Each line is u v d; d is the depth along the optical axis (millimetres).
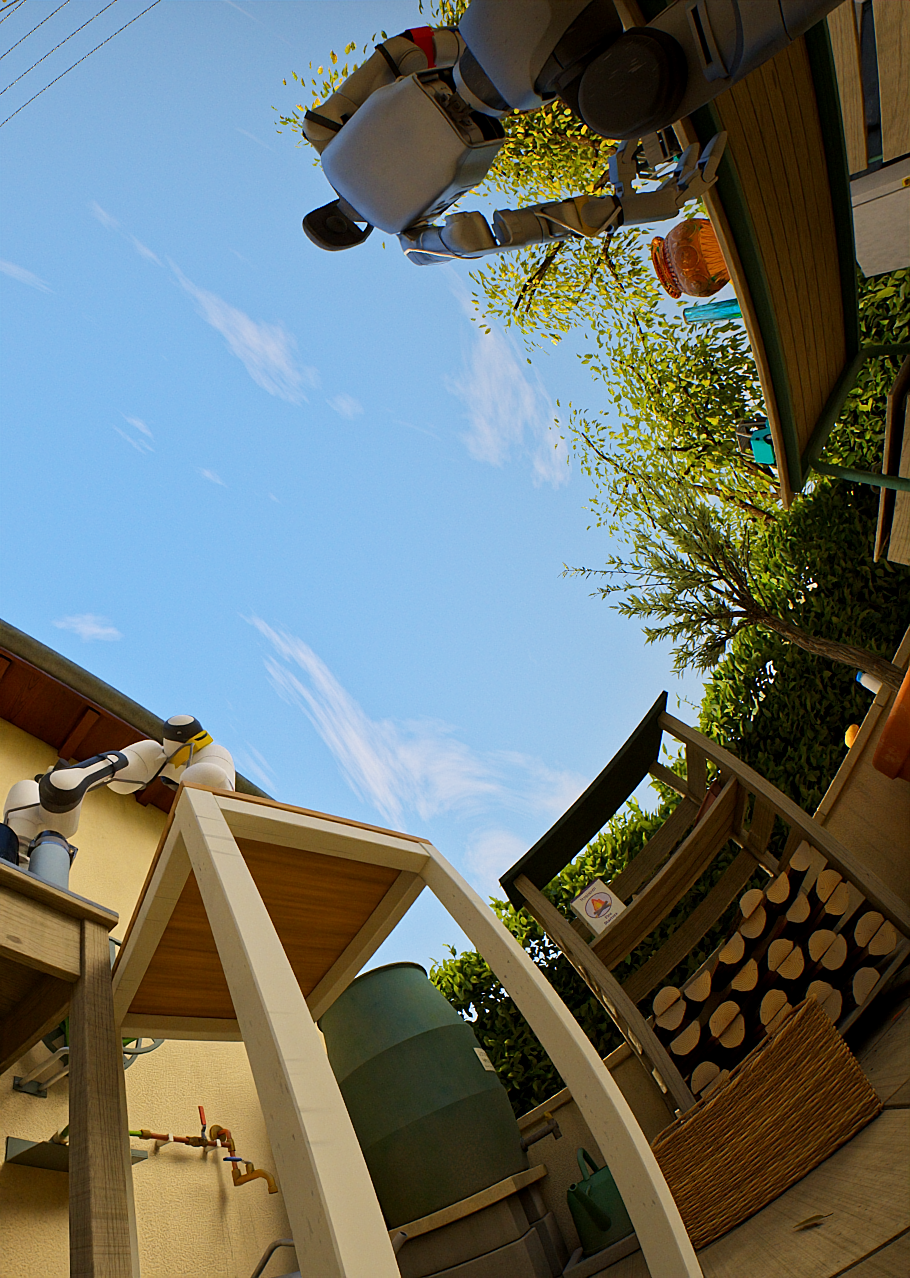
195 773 856
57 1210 804
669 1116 605
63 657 2150
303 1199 181
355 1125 1187
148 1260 805
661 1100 655
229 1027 761
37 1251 713
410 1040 1154
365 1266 141
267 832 496
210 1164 1109
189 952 661
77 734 2427
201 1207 984
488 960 416
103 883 1850
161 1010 749
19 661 2148
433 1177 878
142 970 628
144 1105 1152
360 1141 1147
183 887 583
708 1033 483
